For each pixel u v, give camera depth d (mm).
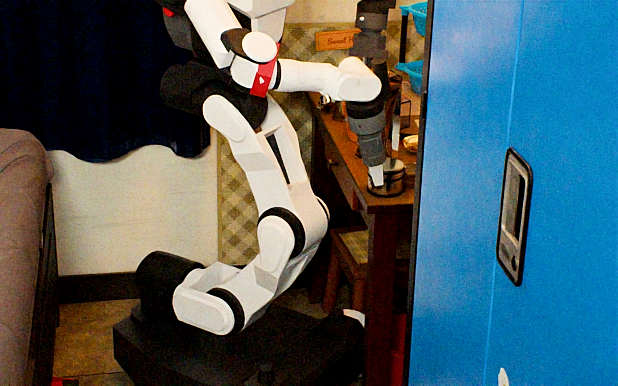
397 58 3524
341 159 2916
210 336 3168
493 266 1679
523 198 1561
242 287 3010
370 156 2607
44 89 3326
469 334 1814
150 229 3621
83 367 3320
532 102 1492
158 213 3604
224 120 2806
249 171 2862
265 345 3129
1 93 3237
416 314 2139
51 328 3132
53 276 3309
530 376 1550
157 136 3462
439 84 1914
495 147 1645
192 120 3345
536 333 1518
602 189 1290
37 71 3292
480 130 1709
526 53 1506
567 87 1375
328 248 3618
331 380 3050
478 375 1779
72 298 3659
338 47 3464
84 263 3630
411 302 2168
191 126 3349
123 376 3280
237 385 2945
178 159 3541
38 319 2692
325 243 3609
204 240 3669
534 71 1480
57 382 3239
